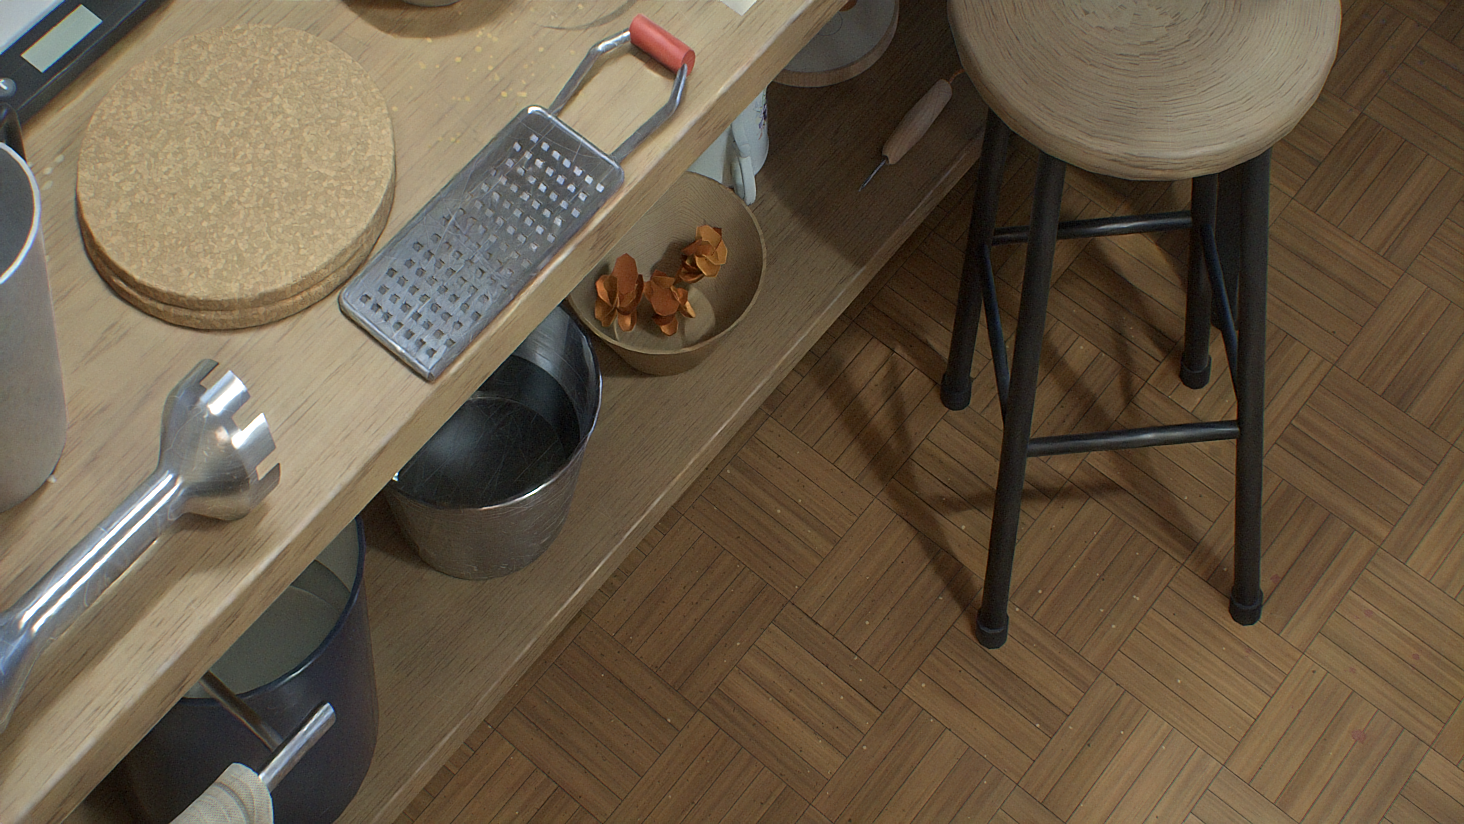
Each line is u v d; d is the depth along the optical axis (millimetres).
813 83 2662
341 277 1685
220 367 1654
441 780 2465
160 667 1540
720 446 2451
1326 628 2545
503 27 1806
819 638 2543
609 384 2469
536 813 2446
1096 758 2472
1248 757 2472
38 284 1549
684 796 2454
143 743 2147
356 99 1745
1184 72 2247
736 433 2672
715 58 1790
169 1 1821
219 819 1570
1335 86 2913
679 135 1755
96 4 1789
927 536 2604
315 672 2130
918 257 2792
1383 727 2488
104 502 1601
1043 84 2242
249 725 1613
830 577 2580
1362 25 2961
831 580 2578
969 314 2613
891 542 2601
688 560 2592
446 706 2287
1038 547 2597
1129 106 2227
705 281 2520
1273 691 2509
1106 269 2781
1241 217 2331
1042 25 2278
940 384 2703
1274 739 2481
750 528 2611
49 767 1505
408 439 1641
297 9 1816
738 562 2590
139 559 1579
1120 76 2245
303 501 1600
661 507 2408
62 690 1532
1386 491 2629
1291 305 2753
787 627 2550
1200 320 2646
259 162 1717
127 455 1619
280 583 1594
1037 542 2600
